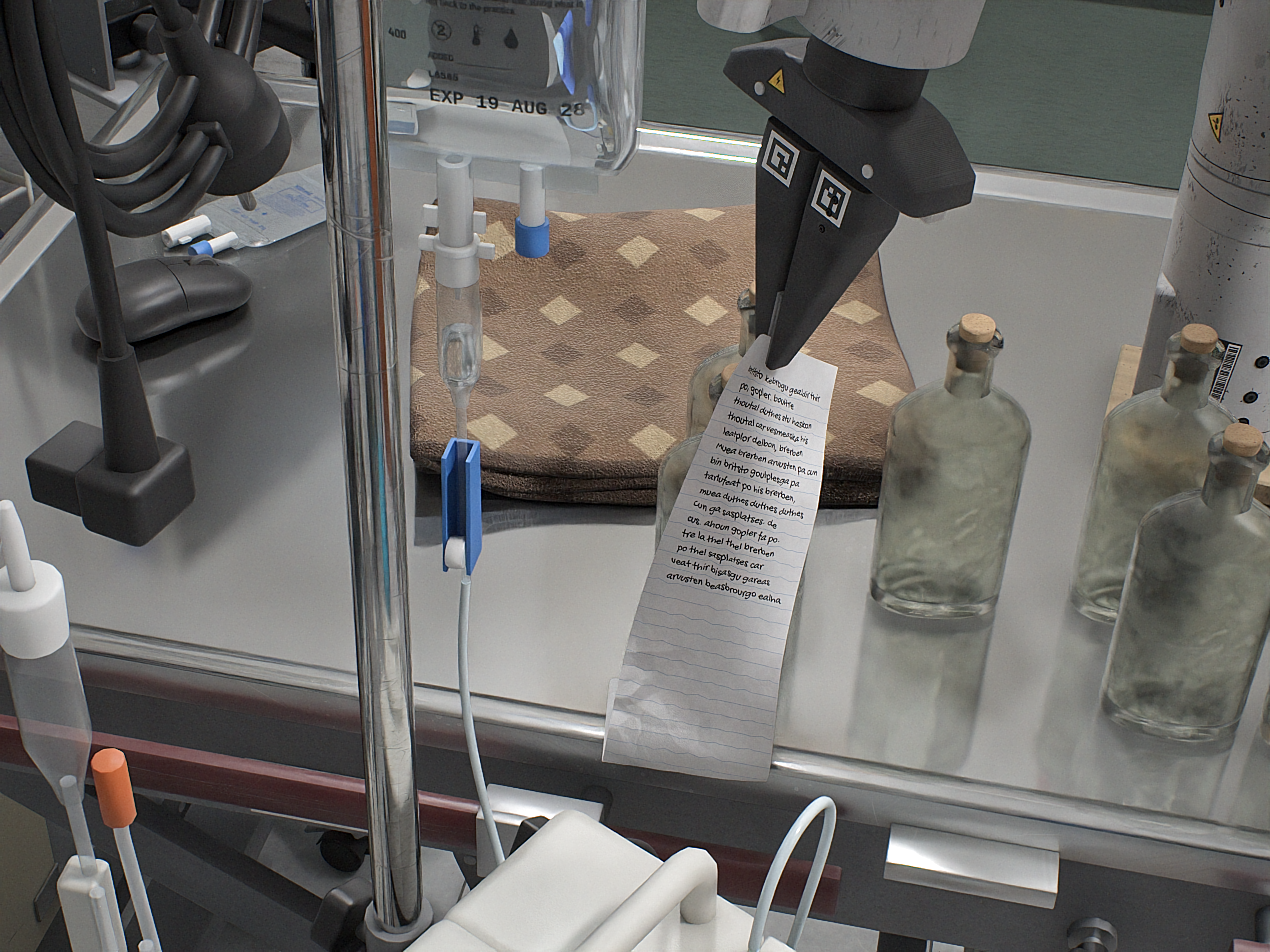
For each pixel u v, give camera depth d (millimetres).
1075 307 1304
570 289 1246
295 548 1084
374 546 620
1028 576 1086
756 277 894
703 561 935
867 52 778
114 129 1430
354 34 516
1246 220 1059
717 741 934
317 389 1202
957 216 1392
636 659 936
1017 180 1418
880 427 1150
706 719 937
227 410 1182
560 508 1119
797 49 836
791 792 958
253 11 590
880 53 777
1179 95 2089
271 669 994
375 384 583
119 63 1599
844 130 812
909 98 811
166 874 1149
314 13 517
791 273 873
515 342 1207
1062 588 1079
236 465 1141
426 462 1104
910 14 766
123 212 521
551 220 1270
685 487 917
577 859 708
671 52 2180
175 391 1196
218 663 996
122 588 1054
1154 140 2124
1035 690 1015
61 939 1727
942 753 977
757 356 906
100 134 1424
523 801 962
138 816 1130
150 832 1130
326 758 1019
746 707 943
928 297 1307
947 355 1254
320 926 756
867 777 949
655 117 2232
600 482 1118
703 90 2200
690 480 917
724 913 690
